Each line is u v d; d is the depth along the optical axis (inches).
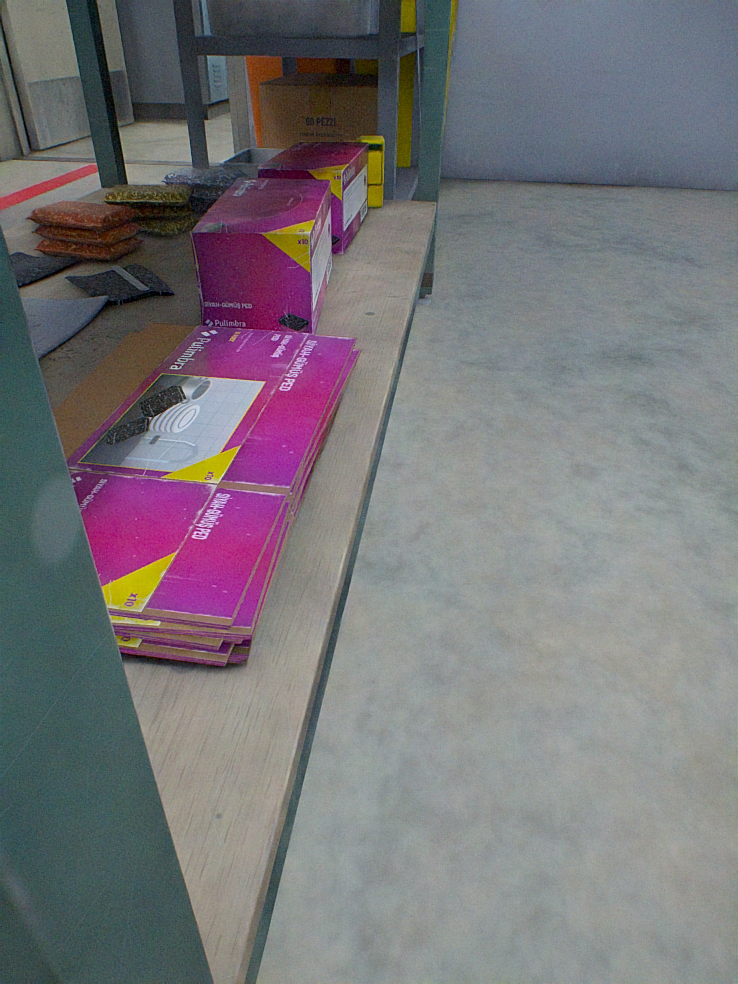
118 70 135.49
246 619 14.03
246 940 10.13
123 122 139.43
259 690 13.84
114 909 5.20
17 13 104.74
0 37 102.74
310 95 64.34
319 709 15.56
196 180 45.19
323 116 65.23
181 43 51.01
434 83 46.36
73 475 17.98
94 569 4.44
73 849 4.48
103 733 4.77
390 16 48.30
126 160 107.16
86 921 4.75
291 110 65.31
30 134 112.49
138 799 5.47
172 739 12.87
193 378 22.83
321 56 50.36
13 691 3.67
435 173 49.52
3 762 3.64
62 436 19.62
